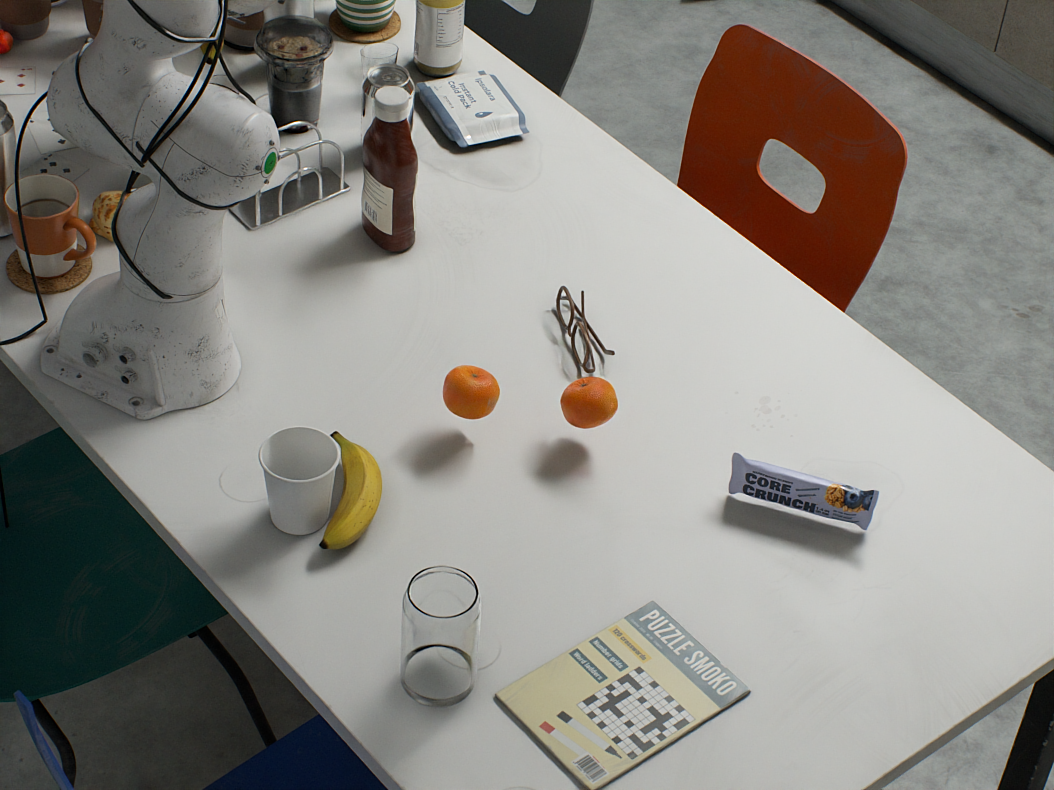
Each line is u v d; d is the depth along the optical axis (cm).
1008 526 232.1
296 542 223.1
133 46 207.7
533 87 287.3
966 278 381.9
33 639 249.9
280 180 268.4
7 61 283.3
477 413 231.6
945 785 298.1
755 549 226.9
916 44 432.2
